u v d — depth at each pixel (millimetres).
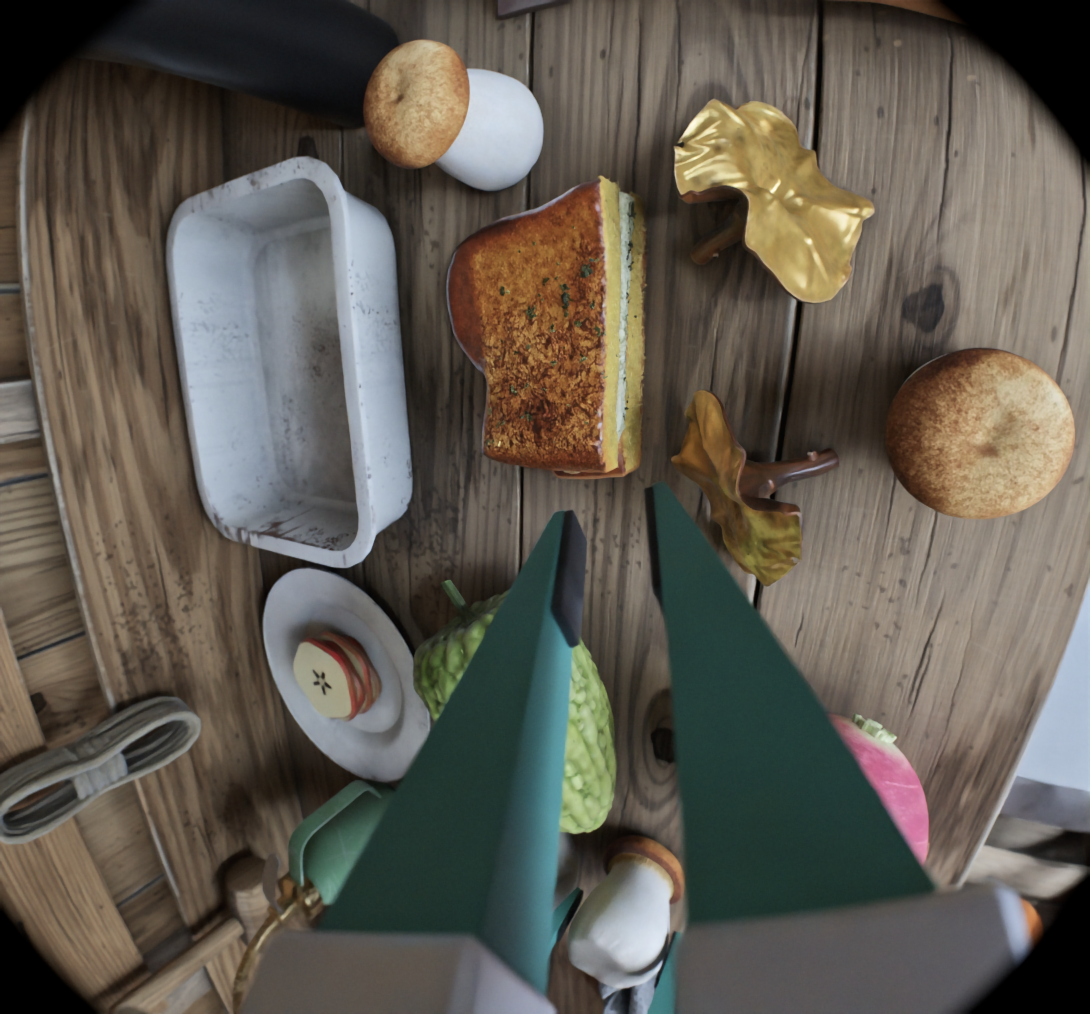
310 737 501
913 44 188
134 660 408
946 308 211
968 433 153
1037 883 846
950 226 202
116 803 478
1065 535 208
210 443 409
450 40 285
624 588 320
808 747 54
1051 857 966
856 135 210
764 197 194
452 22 281
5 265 340
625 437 271
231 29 220
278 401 424
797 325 255
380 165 329
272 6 227
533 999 53
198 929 486
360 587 437
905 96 196
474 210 306
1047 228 184
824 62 207
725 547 284
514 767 67
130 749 396
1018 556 219
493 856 58
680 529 97
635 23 238
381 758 457
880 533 246
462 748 73
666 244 260
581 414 250
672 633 76
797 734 56
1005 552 222
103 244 337
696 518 288
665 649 316
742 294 250
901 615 250
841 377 239
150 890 515
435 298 334
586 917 300
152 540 407
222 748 489
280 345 407
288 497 444
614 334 246
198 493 434
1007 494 153
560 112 267
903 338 222
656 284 268
